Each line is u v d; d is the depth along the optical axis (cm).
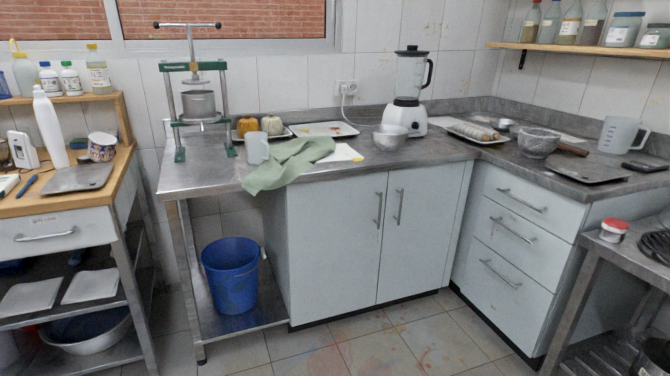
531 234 129.0
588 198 106.8
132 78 146.6
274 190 145.8
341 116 183.0
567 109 169.0
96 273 132.6
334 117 181.9
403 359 148.6
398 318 169.6
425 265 164.3
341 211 135.6
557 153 140.1
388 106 161.8
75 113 144.9
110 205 106.0
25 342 137.6
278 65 163.9
